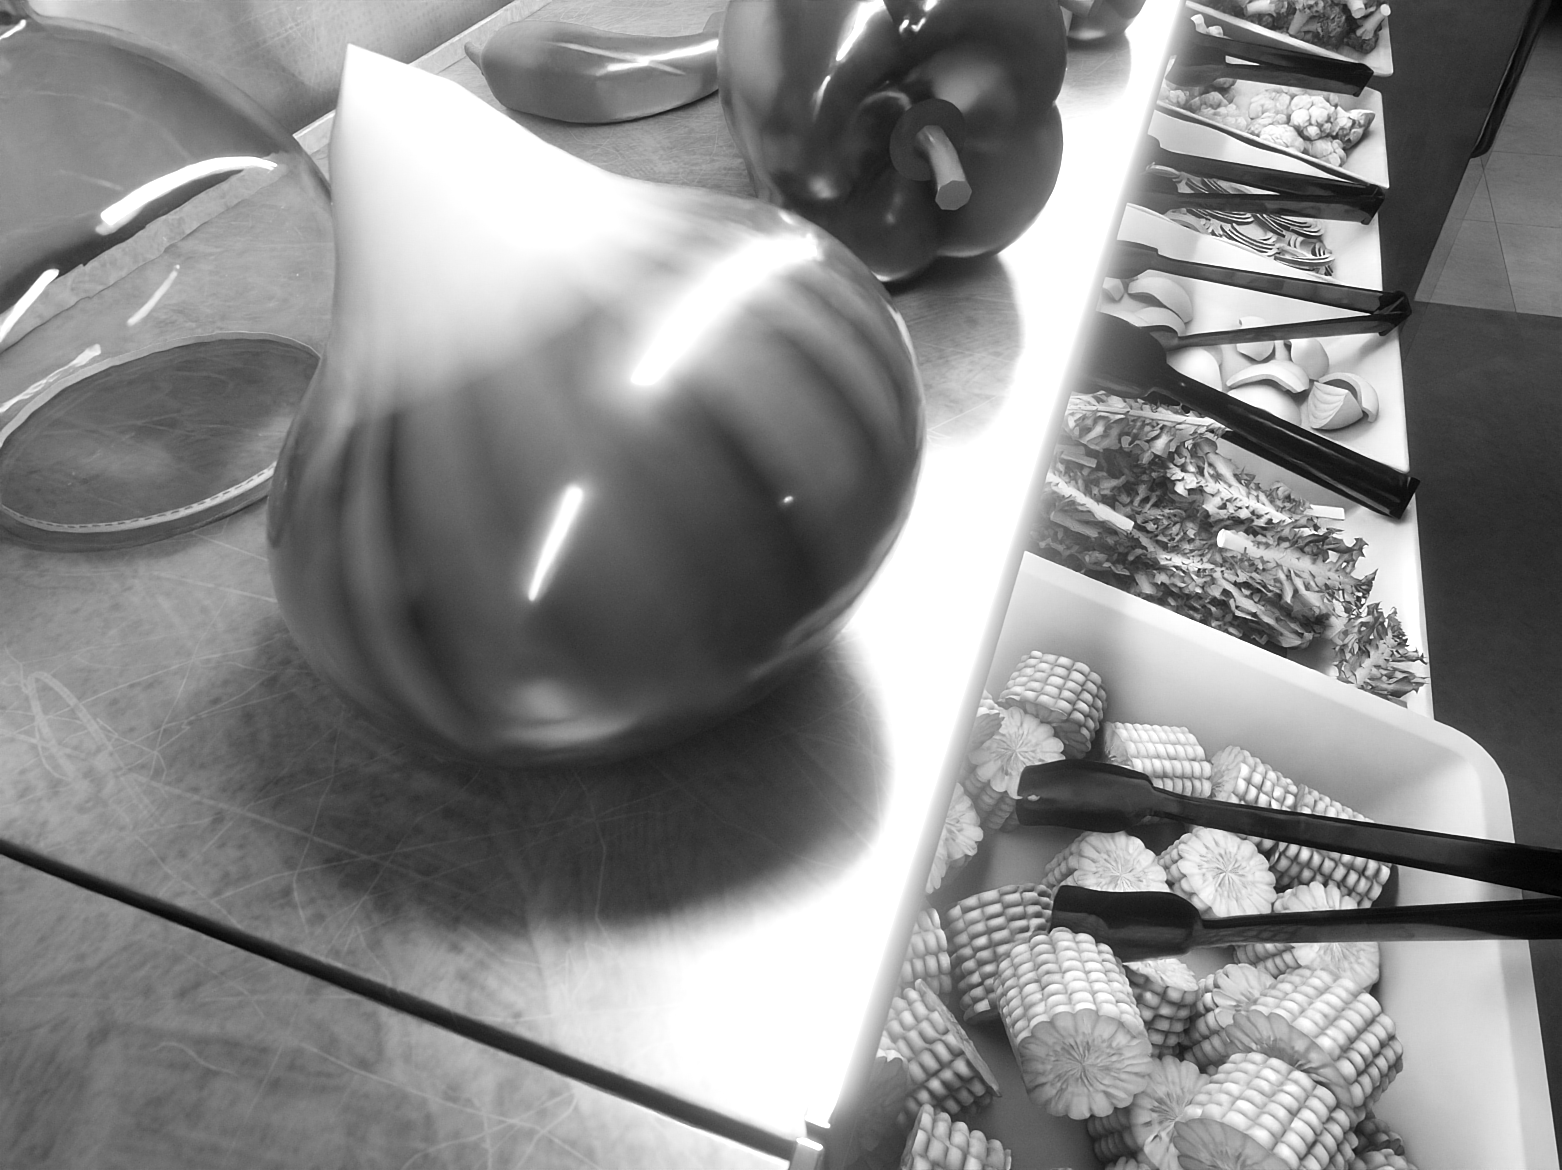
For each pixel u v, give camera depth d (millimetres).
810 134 290
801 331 164
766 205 192
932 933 402
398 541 155
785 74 287
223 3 413
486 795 208
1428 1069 414
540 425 151
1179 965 433
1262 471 688
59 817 211
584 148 439
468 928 188
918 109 303
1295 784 513
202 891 196
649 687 161
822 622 174
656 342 156
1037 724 487
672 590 153
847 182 304
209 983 183
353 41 479
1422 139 1480
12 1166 164
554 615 152
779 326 163
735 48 310
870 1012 167
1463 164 1483
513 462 151
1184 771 481
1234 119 1004
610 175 185
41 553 271
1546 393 2830
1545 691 2130
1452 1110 397
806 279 172
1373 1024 375
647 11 569
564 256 164
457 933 187
